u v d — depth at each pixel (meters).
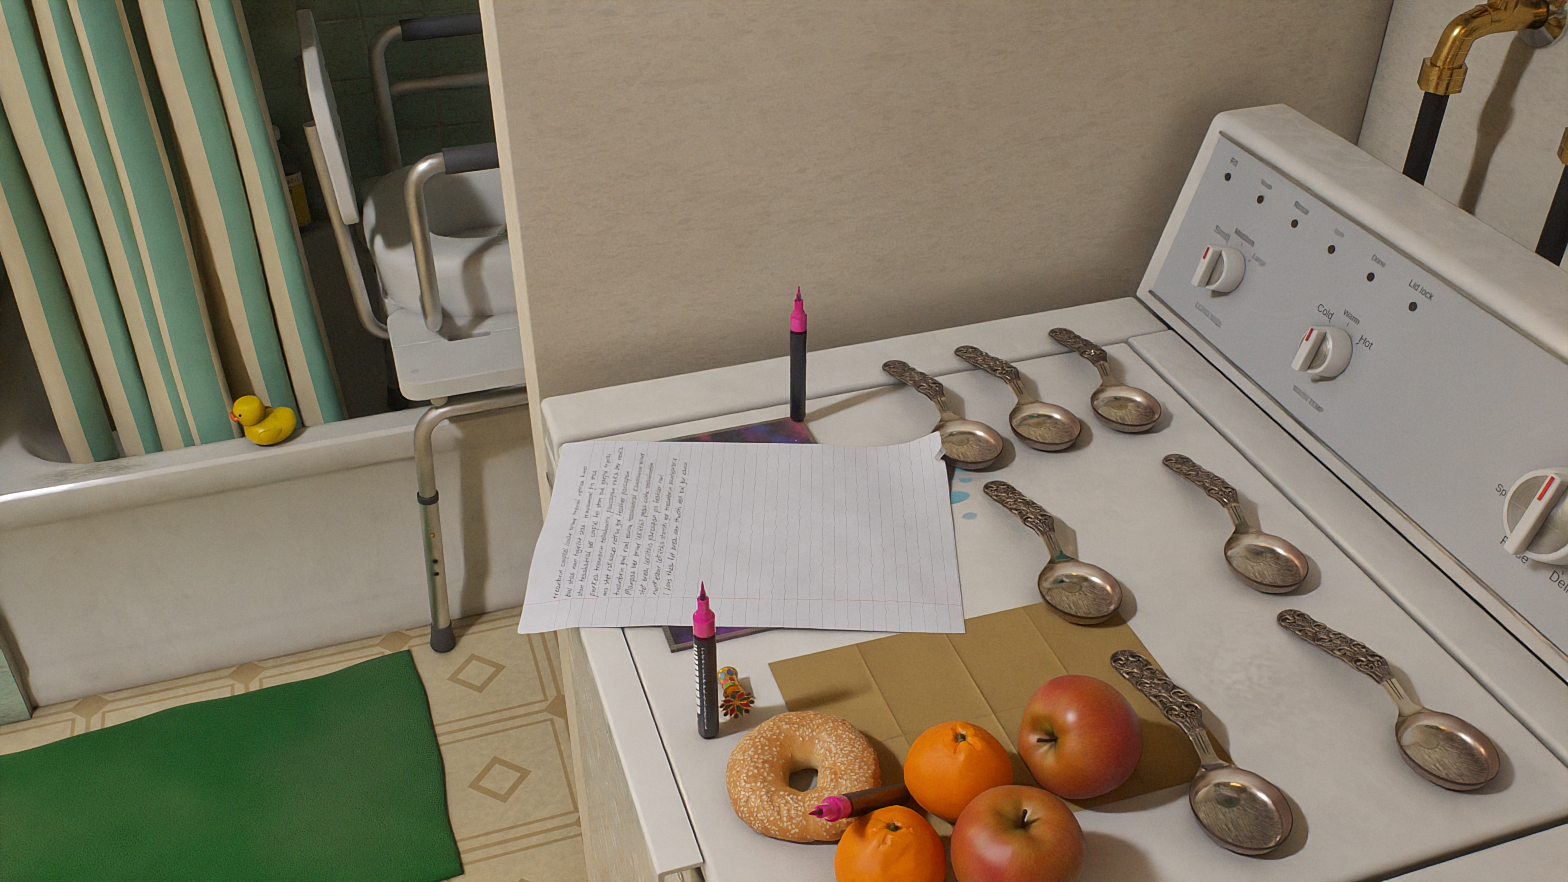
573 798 1.986
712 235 1.162
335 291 2.653
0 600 2.023
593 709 1.183
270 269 2.019
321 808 1.965
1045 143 1.217
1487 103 1.173
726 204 1.151
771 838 0.777
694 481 1.044
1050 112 1.202
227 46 1.808
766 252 1.188
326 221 2.630
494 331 2.040
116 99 1.775
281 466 2.035
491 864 1.892
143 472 1.976
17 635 2.064
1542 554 0.870
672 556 0.972
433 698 2.146
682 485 1.040
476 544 2.240
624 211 1.125
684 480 1.045
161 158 1.850
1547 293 0.939
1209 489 1.008
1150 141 1.252
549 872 1.881
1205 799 0.797
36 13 1.720
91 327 1.996
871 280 1.239
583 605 0.934
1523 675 0.882
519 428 2.130
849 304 1.246
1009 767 0.773
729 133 1.116
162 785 1.999
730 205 1.152
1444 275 0.979
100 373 2.052
